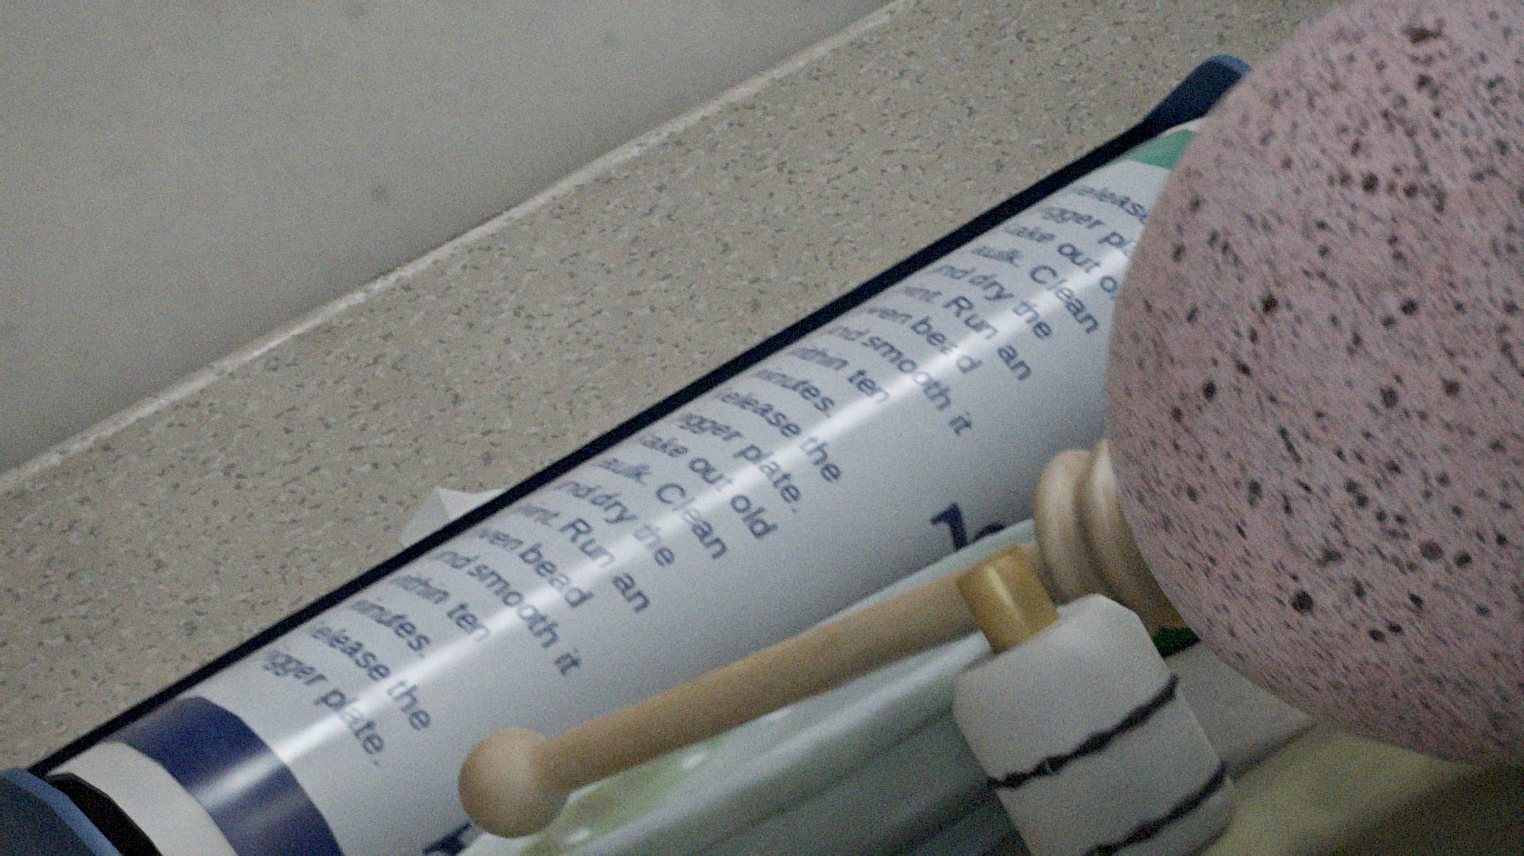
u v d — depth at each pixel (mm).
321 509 684
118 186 702
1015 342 530
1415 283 242
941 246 572
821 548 506
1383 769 317
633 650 490
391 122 732
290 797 465
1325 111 252
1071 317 535
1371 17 256
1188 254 258
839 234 750
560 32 754
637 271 727
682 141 738
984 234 561
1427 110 245
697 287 732
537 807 402
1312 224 248
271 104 721
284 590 677
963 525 519
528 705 481
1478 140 241
